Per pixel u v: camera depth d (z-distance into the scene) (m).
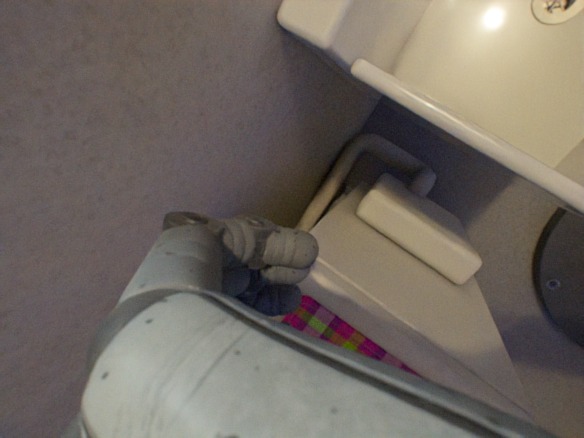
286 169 0.457
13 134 0.116
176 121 0.188
